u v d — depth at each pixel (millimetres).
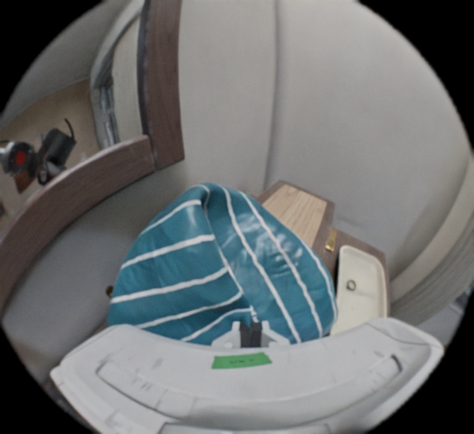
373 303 147
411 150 150
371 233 377
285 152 449
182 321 94
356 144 284
